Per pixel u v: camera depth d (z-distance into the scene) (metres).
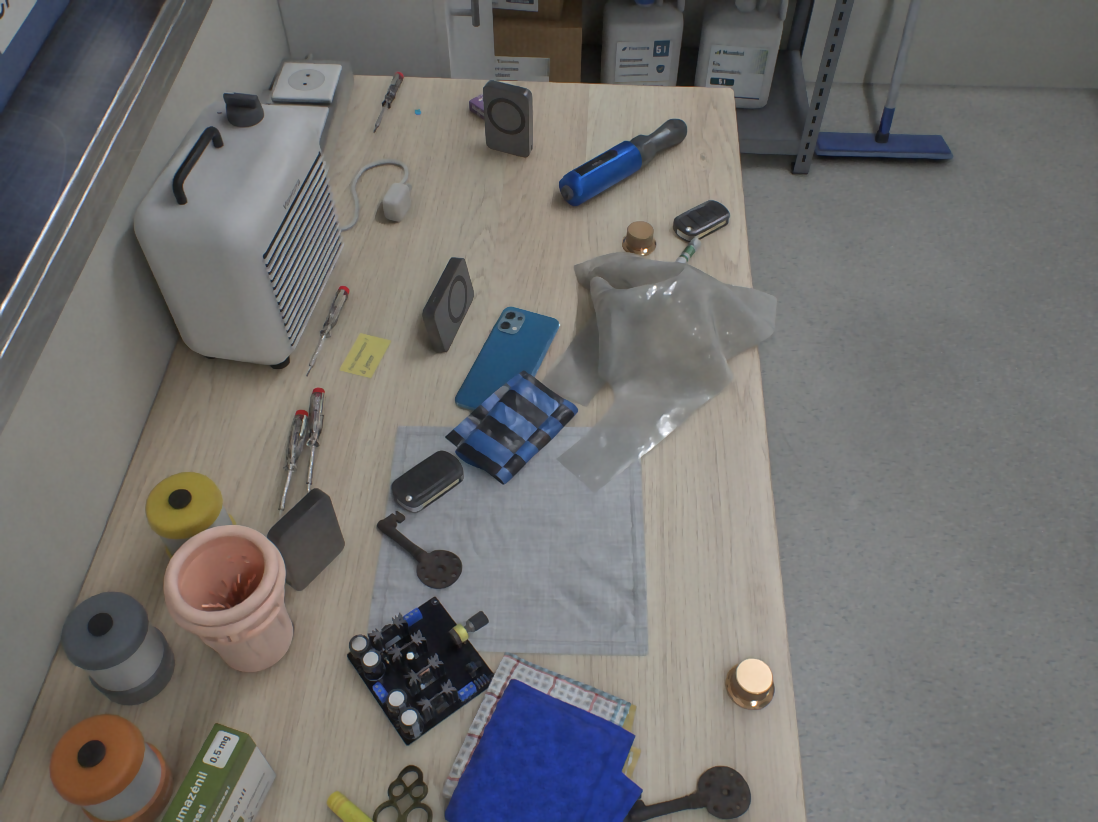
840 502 1.902
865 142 2.527
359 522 1.002
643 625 0.932
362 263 1.232
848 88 2.727
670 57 2.419
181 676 0.902
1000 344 2.153
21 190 0.447
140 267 1.057
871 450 1.978
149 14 0.535
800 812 0.831
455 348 1.146
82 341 0.943
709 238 1.262
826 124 2.629
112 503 1.018
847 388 2.076
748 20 2.343
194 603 0.848
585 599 0.949
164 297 1.042
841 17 2.165
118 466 1.027
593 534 0.993
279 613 0.859
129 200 1.027
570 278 1.217
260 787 0.819
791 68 2.613
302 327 1.114
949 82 2.729
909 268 2.296
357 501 1.017
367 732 0.871
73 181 0.453
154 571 0.967
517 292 1.202
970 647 1.722
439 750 0.861
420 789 0.841
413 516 1.005
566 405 1.073
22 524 0.857
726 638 0.926
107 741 0.768
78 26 0.528
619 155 1.296
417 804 0.825
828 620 1.751
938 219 2.400
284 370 1.125
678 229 1.255
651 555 0.980
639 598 0.950
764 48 2.364
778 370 2.106
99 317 0.974
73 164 0.458
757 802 0.836
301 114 1.064
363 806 0.833
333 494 1.022
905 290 2.253
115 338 1.008
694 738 0.868
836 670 1.695
